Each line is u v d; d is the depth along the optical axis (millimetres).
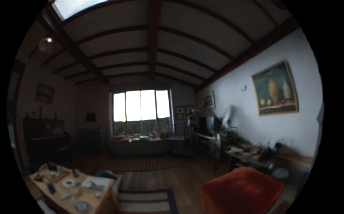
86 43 1157
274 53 528
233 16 607
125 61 2205
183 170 1561
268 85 793
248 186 357
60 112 1808
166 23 1140
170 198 842
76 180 479
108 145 2803
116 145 2423
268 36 484
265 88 860
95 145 2347
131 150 2473
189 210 598
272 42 467
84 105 2808
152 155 2506
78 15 451
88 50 1373
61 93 1845
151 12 804
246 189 337
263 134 924
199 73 2402
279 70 534
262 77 878
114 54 1712
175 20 1045
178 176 1383
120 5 666
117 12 778
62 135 1457
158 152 2587
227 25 806
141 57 2154
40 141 641
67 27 542
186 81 3112
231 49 1216
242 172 565
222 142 1598
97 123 2829
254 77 1040
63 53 1030
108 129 2873
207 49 1479
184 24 1085
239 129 1499
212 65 1887
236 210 224
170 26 1191
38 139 593
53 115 1474
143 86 3185
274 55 542
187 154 2035
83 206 217
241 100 1434
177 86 3383
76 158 1664
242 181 448
